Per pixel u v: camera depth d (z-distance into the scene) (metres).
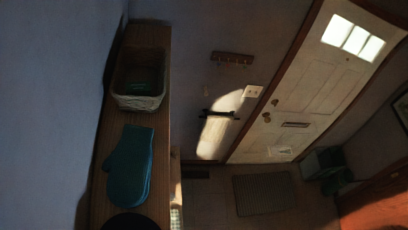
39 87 0.245
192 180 2.248
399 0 0.813
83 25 0.392
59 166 0.324
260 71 1.320
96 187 0.527
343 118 1.849
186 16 0.995
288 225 2.088
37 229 0.205
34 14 0.189
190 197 2.138
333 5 0.903
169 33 0.951
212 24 1.041
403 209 1.345
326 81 1.417
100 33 0.537
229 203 2.164
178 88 1.406
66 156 0.361
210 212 2.079
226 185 2.276
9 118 0.170
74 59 0.376
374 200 1.658
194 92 1.447
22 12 0.163
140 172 0.554
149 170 0.576
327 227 2.094
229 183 2.295
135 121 0.666
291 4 0.936
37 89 0.239
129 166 0.557
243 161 2.425
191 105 1.555
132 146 0.591
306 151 2.342
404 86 1.413
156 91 0.741
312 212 2.206
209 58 1.221
